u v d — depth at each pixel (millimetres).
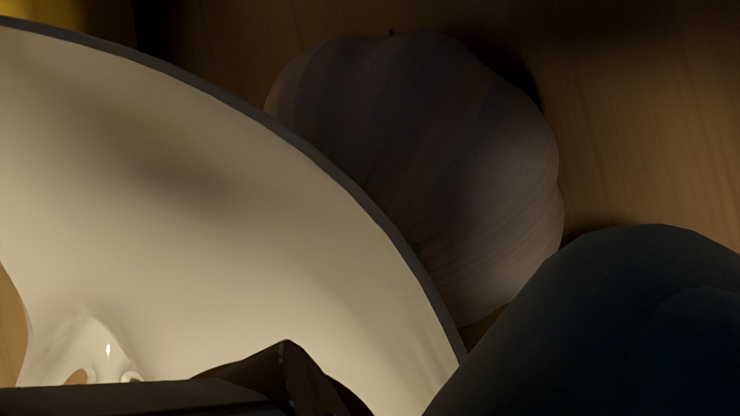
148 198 287
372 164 277
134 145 275
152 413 86
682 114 296
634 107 301
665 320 113
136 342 302
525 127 284
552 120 310
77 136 276
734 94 290
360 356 290
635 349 113
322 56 287
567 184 310
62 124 273
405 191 278
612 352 113
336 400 123
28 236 298
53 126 274
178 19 356
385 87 279
